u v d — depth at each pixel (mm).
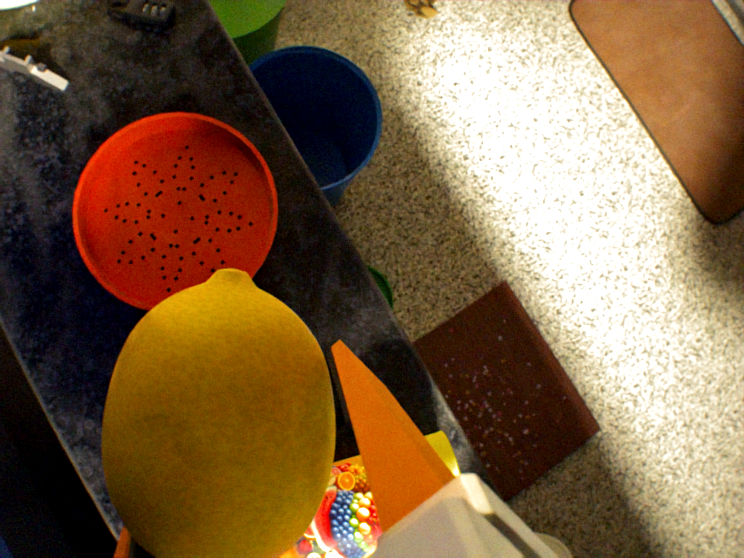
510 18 1586
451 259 1483
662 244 1546
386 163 1498
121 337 510
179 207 528
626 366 1493
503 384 1444
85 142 528
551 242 1514
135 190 526
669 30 1629
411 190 1495
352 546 441
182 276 520
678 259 1546
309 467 156
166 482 145
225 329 152
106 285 492
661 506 1457
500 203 1514
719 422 1501
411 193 1494
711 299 1541
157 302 515
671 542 1447
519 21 1588
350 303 533
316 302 530
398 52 1540
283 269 531
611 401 1478
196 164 534
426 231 1486
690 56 1626
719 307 1541
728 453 1493
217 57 550
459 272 1481
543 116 1557
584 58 1593
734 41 1653
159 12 538
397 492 112
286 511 153
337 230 540
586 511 1437
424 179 1502
